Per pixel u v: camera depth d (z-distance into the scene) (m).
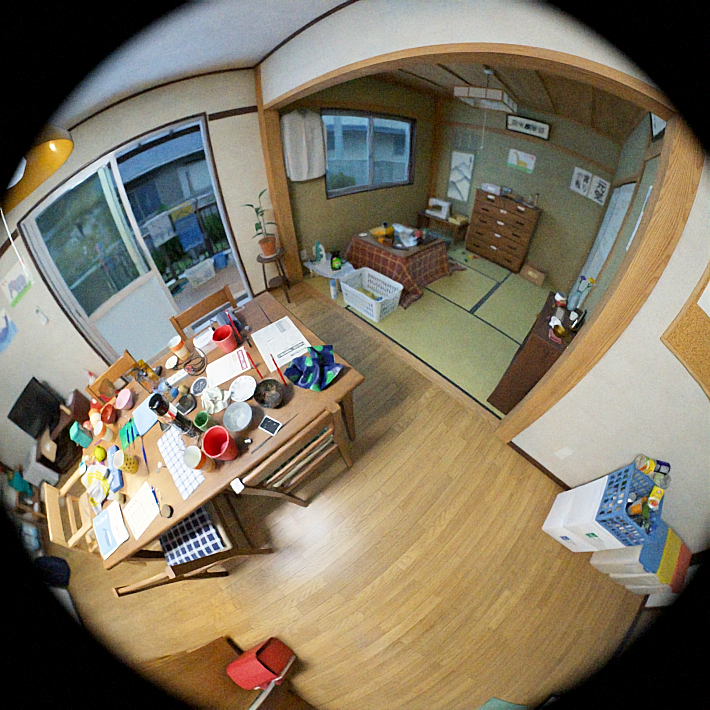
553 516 0.909
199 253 4.400
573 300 1.101
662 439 0.421
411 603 0.749
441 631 0.601
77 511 0.635
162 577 0.273
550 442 1.034
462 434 1.414
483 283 2.584
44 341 0.651
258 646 0.439
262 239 1.912
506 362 1.795
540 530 0.920
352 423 1.216
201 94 0.706
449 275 2.638
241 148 1.295
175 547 0.554
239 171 1.433
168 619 0.419
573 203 1.808
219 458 0.595
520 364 1.183
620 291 0.461
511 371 1.261
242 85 0.850
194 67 0.426
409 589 0.809
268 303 1.196
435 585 0.812
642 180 0.428
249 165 1.455
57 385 0.849
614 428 0.658
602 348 0.605
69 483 0.403
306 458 0.931
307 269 2.687
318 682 0.348
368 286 2.484
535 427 1.085
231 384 0.858
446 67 0.946
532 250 2.679
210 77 0.627
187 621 0.470
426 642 0.560
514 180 2.236
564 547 0.793
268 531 1.015
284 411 0.789
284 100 0.943
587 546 0.632
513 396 1.339
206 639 0.418
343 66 0.558
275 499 1.148
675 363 0.336
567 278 2.460
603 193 1.393
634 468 0.540
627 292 0.439
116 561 0.282
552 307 1.167
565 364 0.779
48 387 0.750
